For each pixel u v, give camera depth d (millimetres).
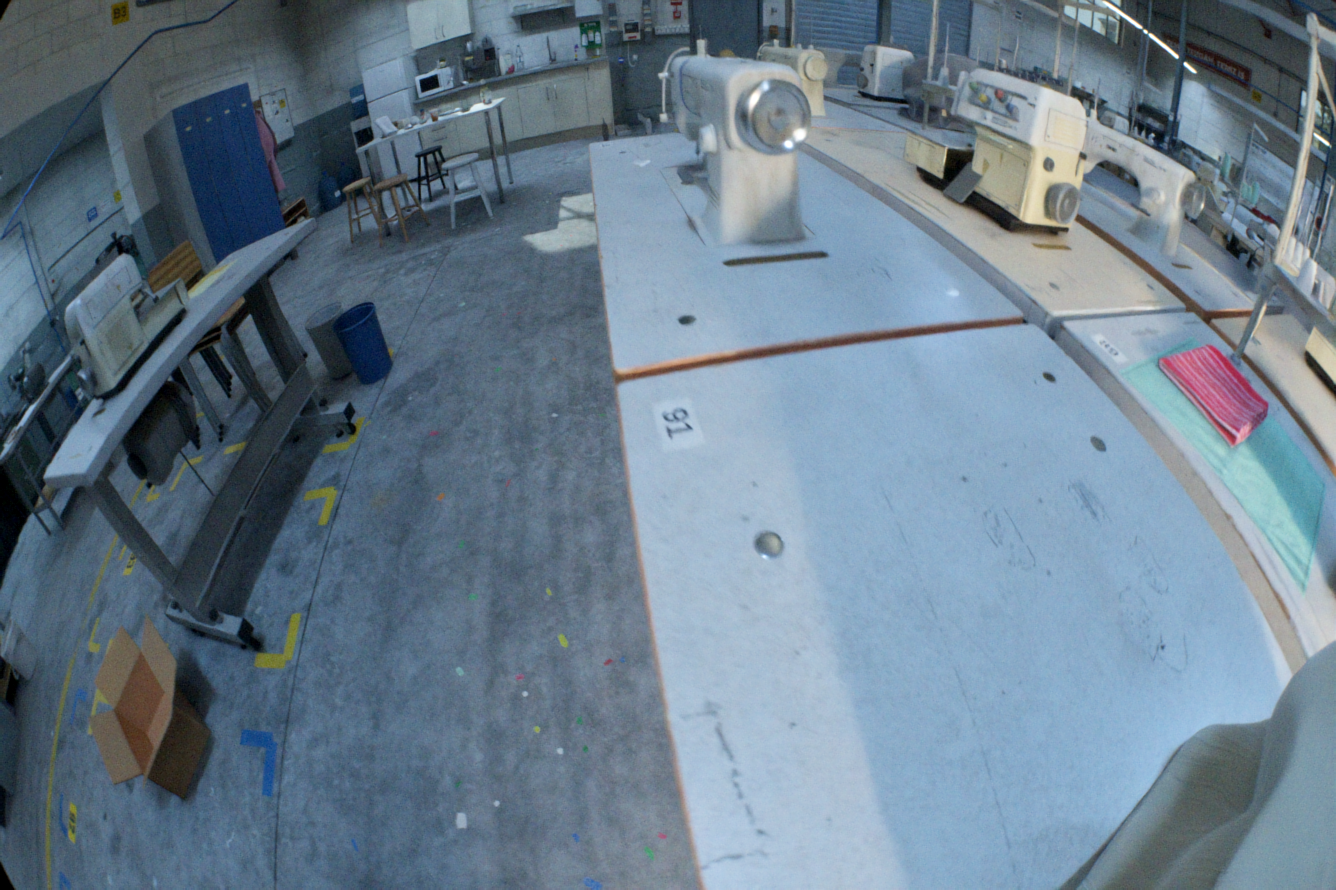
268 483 1443
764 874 187
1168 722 189
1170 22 4081
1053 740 208
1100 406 413
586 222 2953
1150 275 763
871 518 338
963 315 536
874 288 580
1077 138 627
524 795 816
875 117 1710
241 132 2524
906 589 296
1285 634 193
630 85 5268
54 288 1611
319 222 4383
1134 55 5207
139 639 881
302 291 2812
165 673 677
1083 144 639
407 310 2303
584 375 1778
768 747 234
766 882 184
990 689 240
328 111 4280
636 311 552
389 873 651
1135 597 260
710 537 334
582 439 1540
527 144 5039
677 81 788
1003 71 680
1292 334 609
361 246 3292
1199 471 335
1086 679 229
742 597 301
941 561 307
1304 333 638
